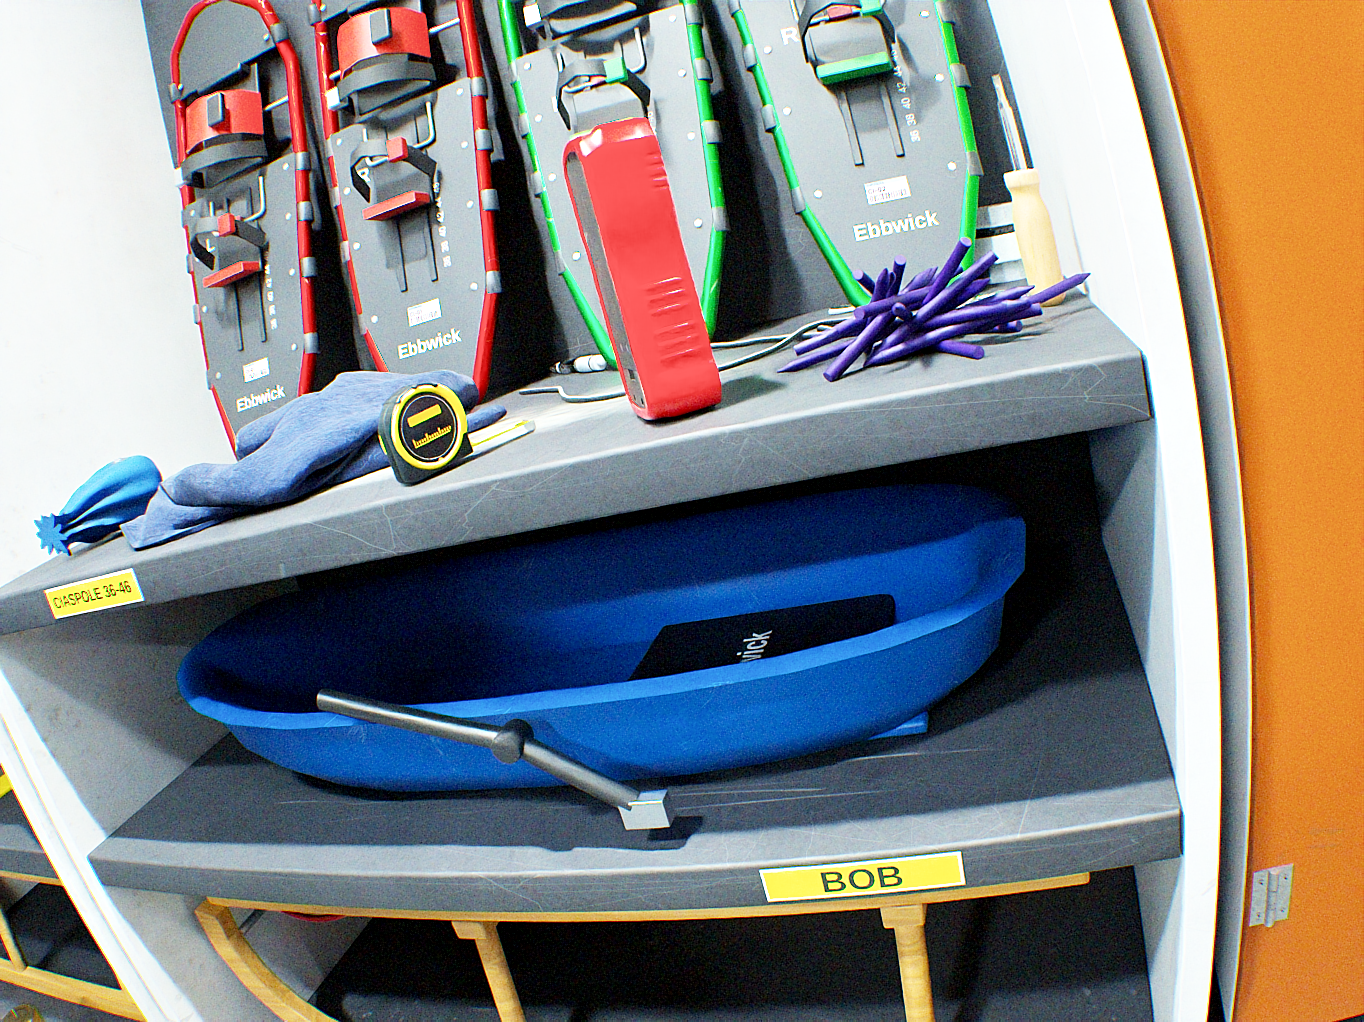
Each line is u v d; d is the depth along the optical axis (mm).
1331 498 583
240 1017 1099
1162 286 491
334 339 1241
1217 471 681
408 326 1076
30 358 968
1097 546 1047
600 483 622
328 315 1232
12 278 943
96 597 783
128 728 1045
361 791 955
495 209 1036
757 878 695
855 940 1109
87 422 1048
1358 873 663
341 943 1321
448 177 1043
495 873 762
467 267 1046
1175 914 665
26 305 964
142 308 1151
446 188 1045
